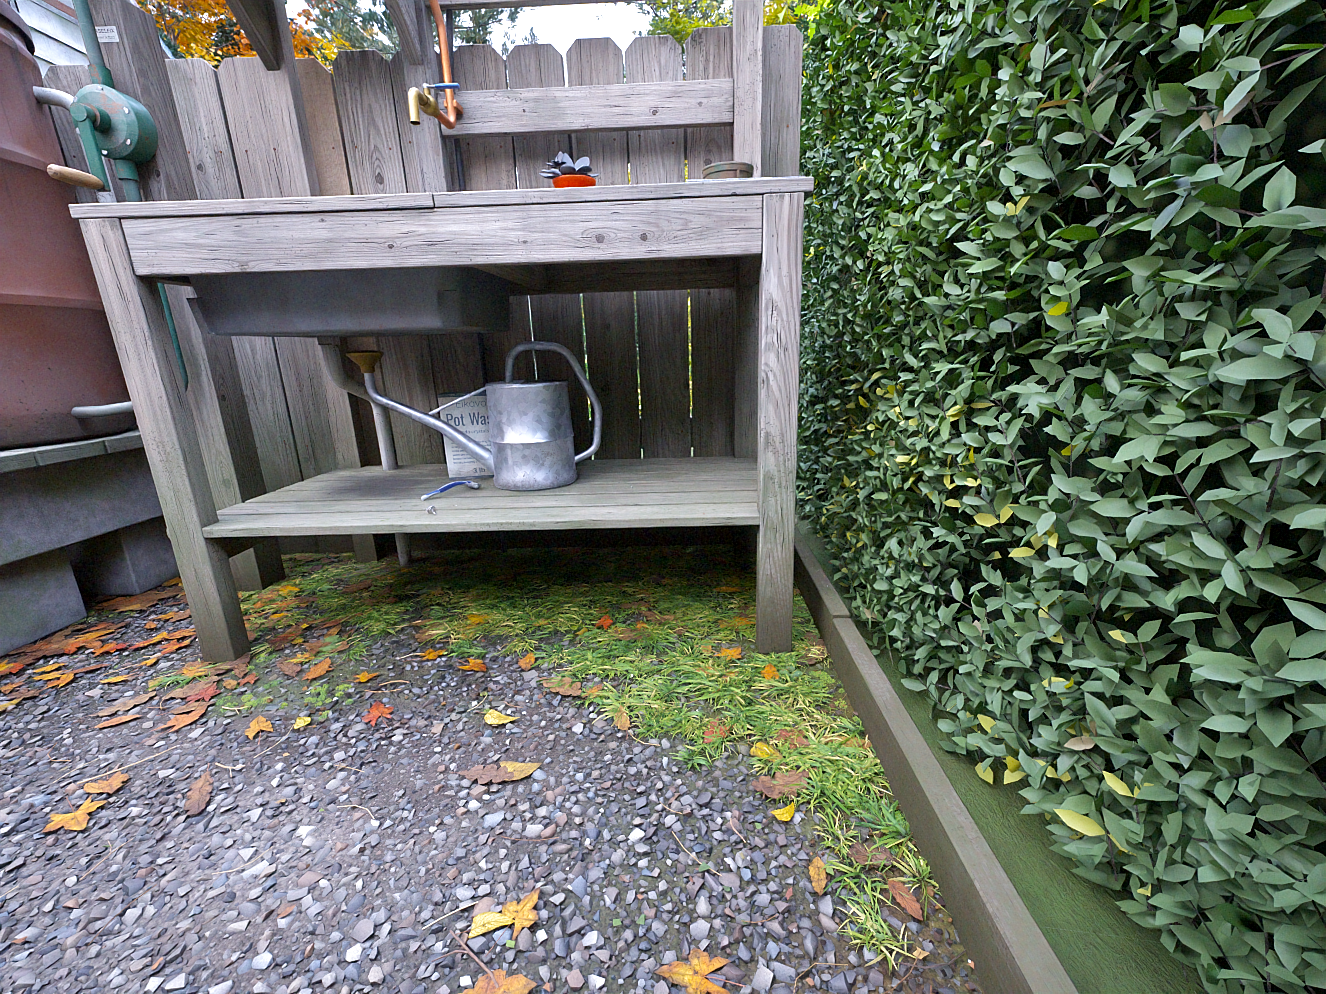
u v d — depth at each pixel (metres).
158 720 0.988
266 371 1.628
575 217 0.924
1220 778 0.495
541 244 0.936
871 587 1.148
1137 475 0.578
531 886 0.658
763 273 0.935
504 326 1.348
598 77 1.415
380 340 1.596
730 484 1.280
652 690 1.007
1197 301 0.468
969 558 0.976
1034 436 0.814
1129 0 0.566
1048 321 0.640
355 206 0.926
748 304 1.463
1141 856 0.535
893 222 1.046
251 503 1.254
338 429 1.579
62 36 2.488
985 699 0.785
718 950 0.585
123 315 0.982
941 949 0.578
